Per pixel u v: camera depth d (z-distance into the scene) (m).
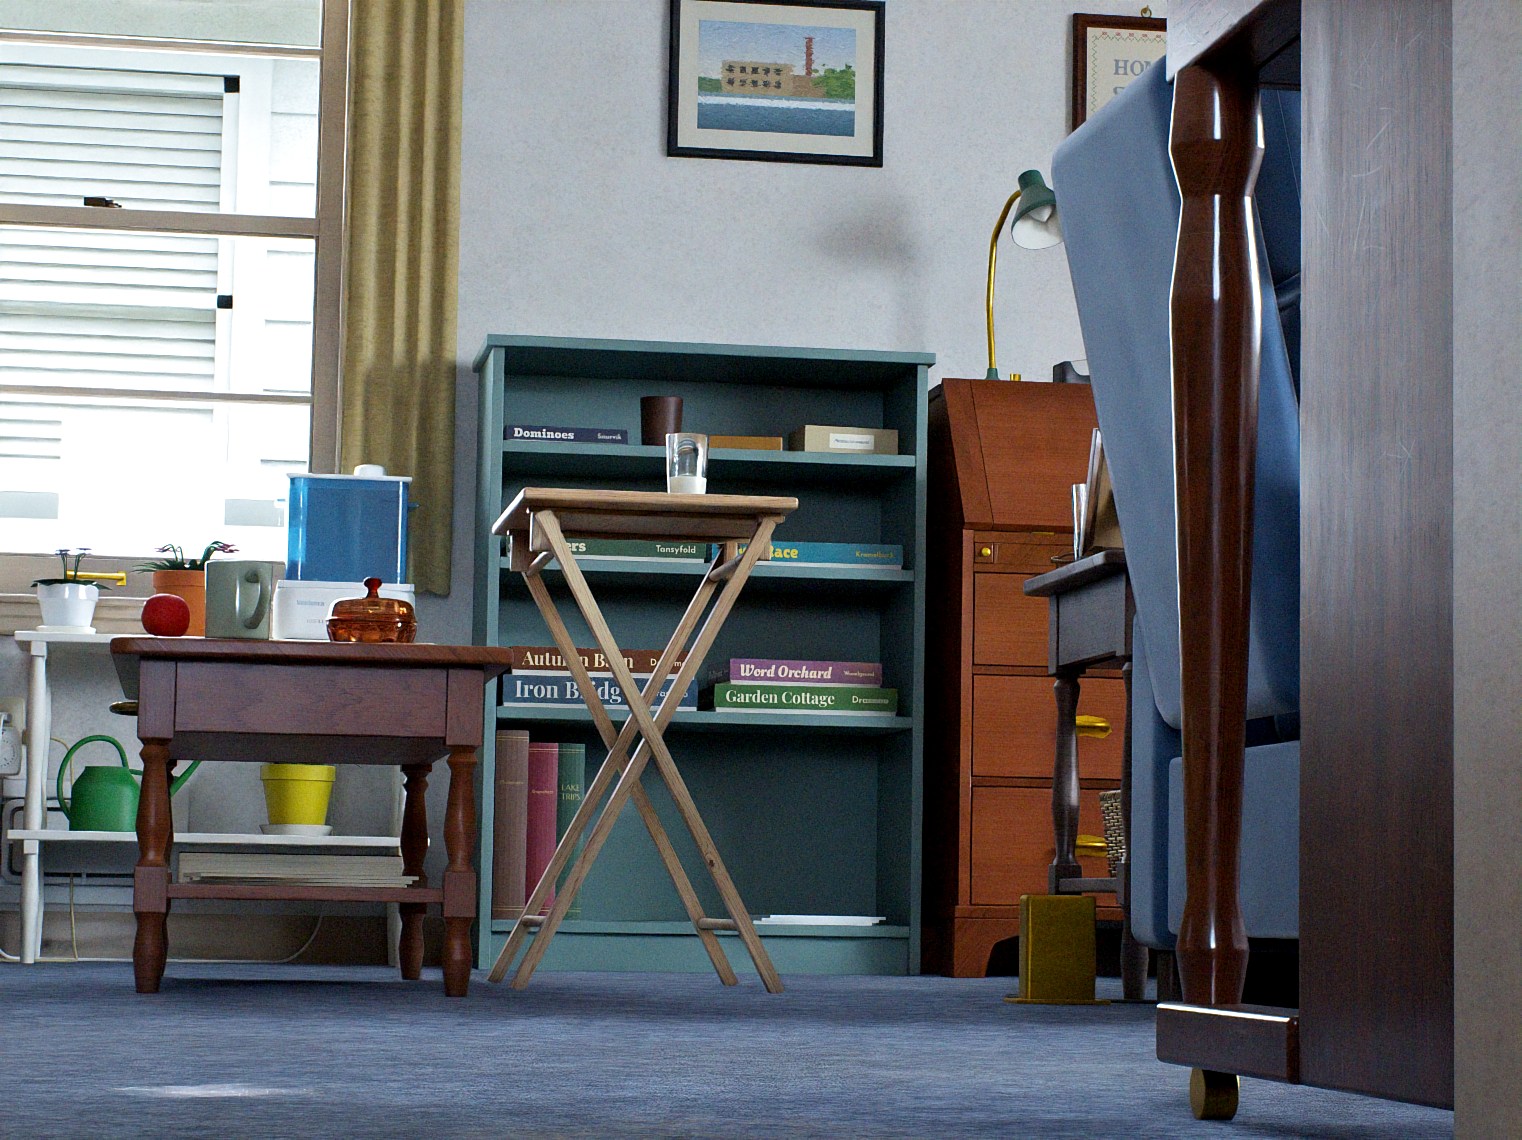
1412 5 1.637
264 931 6.129
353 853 6.180
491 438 5.960
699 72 6.400
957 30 6.498
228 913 6.135
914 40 6.483
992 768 5.936
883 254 6.436
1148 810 4.211
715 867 4.634
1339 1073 1.691
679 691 4.669
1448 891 1.553
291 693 4.182
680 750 6.270
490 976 4.950
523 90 6.354
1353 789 1.684
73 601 5.947
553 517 4.641
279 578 6.264
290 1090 2.102
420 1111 1.915
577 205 6.351
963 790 5.925
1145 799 4.226
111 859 6.084
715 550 6.037
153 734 4.147
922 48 6.484
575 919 5.922
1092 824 5.956
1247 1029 1.827
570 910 5.921
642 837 6.245
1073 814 4.864
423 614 6.238
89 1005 3.643
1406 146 1.639
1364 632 1.676
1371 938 1.652
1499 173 1.368
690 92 6.395
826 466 6.092
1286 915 3.701
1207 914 1.963
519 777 5.926
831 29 6.448
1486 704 1.363
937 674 6.130
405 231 6.258
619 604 6.276
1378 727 1.652
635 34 6.398
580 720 5.961
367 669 4.199
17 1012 3.392
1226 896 1.966
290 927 6.137
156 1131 1.716
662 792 6.258
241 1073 2.294
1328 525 1.735
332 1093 2.077
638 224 6.367
